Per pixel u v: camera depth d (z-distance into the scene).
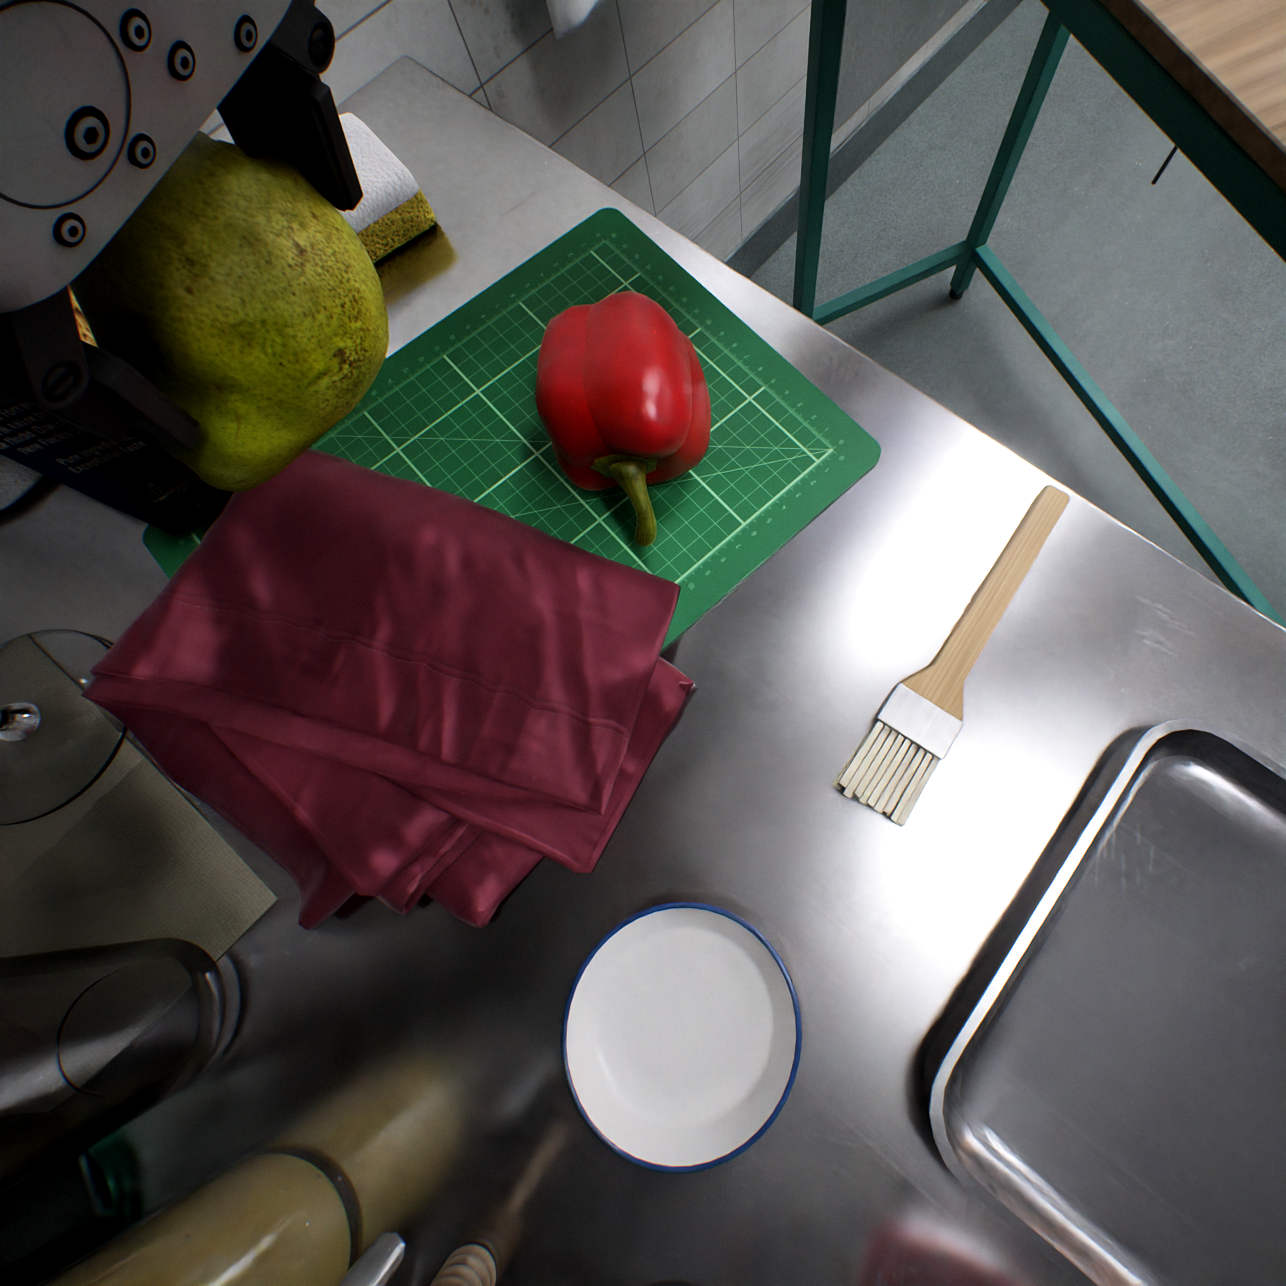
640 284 0.357
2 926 0.272
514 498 0.322
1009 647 0.303
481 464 0.327
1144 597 0.309
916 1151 0.249
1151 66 0.418
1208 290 1.319
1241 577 1.010
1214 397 1.251
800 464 0.326
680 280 0.357
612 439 0.263
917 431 0.334
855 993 0.264
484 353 0.345
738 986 0.256
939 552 0.316
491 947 0.270
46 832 0.282
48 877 0.277
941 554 0.316
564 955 0.269
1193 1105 0.251
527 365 0.343
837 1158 0.249
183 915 0.273
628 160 0.891
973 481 0.326
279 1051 0.260
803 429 0.331
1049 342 1.130
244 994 0.265
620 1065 0.249
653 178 0.949
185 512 0.306
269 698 0.277
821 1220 0.243
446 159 0.386
